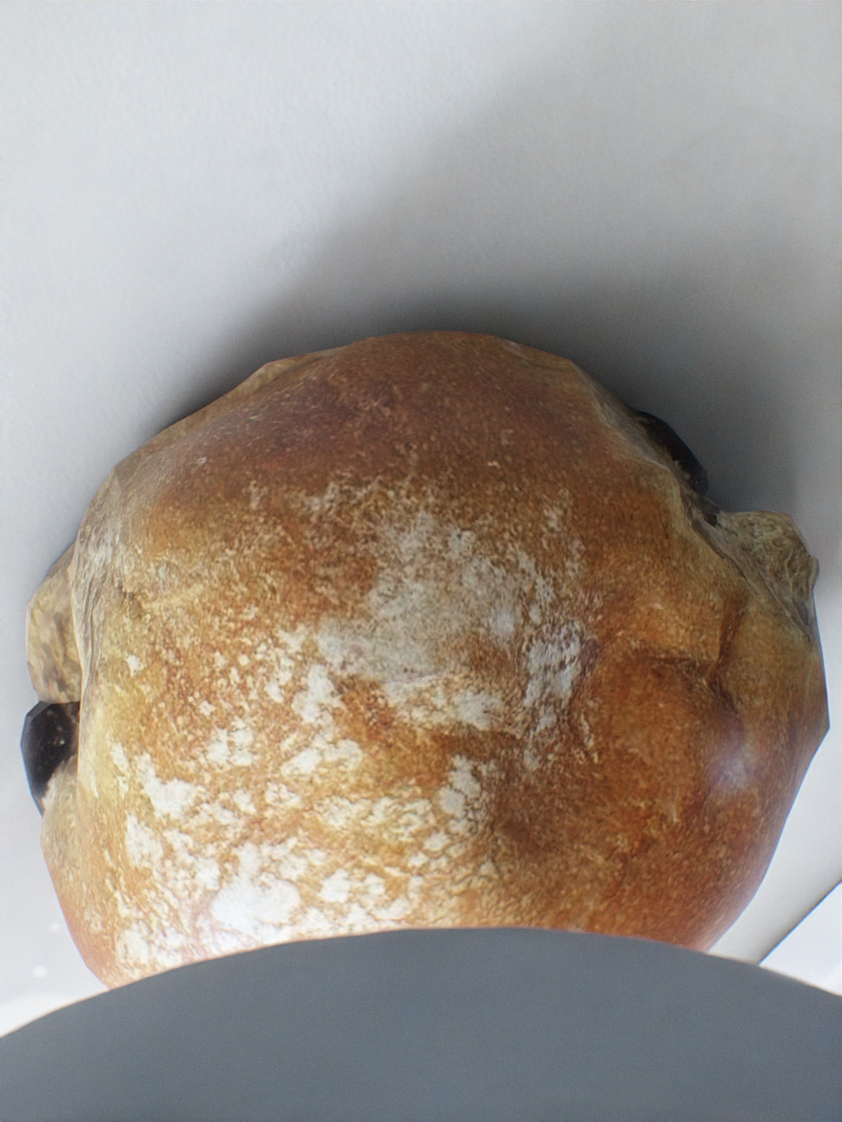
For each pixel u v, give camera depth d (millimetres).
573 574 196
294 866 193
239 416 208
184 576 196
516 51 210
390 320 225
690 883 208
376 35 205
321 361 212
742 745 210
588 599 198
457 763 190
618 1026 76
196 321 219
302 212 214
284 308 220
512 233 222
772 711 213
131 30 198
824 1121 70
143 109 203
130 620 200
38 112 200
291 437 199
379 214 217
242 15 200
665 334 235
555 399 209
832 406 248
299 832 192
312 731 189
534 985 79
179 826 197
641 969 83
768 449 250
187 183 209
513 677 192
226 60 202
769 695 213
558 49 211
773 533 222
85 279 212
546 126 216
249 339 222
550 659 196
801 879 299
